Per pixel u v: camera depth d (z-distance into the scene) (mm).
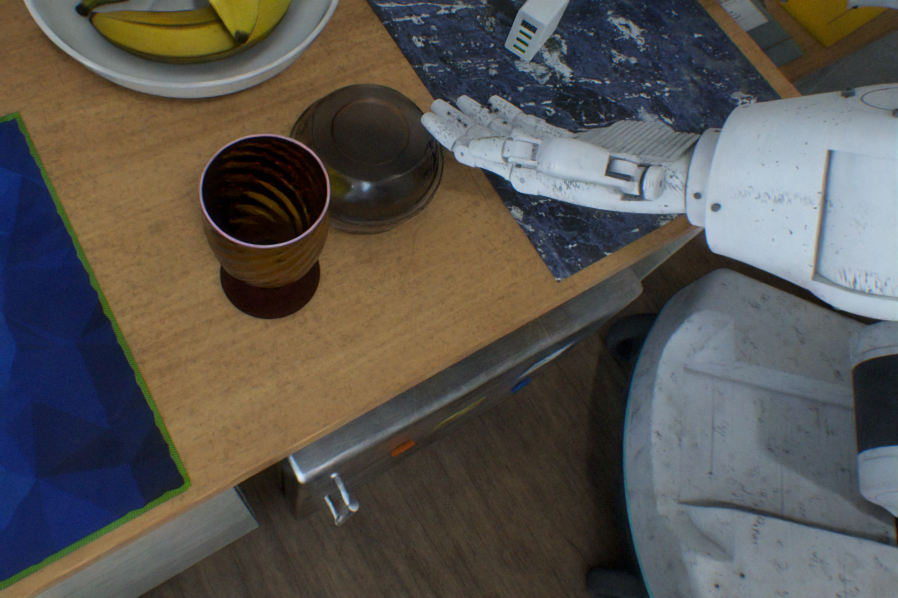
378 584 1288
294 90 611
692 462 1141
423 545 1323
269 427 498
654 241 596
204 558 1270
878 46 1513
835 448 1180
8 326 501
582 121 634
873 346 893
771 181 352
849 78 1598
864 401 885
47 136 565
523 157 382
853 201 332
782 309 1182
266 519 1308
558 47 665
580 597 1322
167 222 549
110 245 536
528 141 381
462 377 812
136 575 872
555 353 993
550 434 1436
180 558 980
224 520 861
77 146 565
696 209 389
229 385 506
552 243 582
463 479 1380
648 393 1174
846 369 1153
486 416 1434
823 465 1166
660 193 387
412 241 568
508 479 1390
